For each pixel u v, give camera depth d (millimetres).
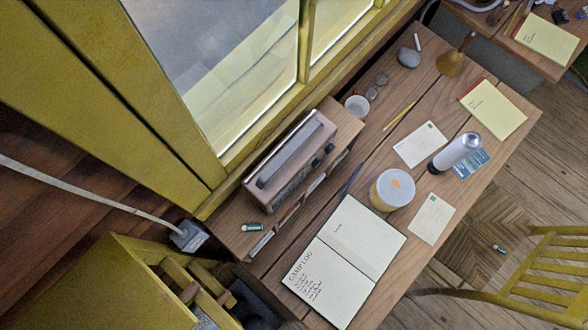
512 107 1238
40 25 247
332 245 1106
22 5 230
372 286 1068
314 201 1152
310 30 617
